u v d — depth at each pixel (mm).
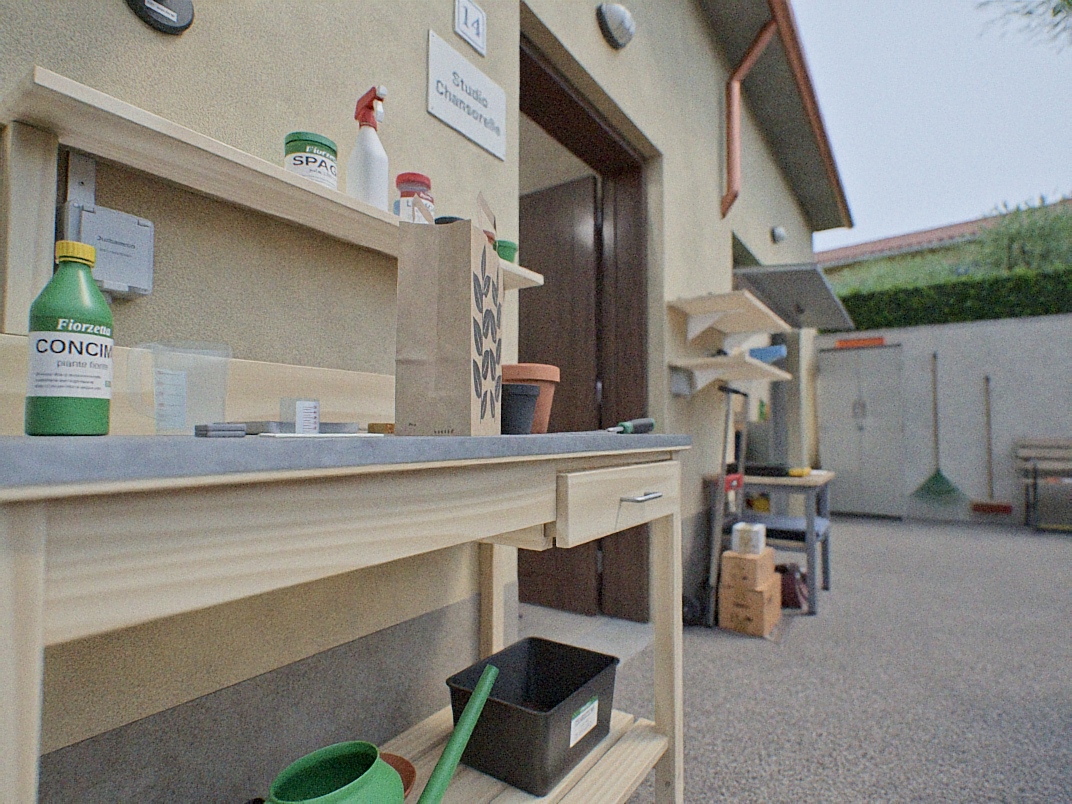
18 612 315
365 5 1184
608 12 2051
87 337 602
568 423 2720
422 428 716
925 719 1697
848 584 3192
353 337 1139
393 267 1232
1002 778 1409
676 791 1144
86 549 346
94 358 608
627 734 1164
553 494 793
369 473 527
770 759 1488
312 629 1048
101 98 657
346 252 1130
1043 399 5245
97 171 786
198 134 746
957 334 5625
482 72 1506
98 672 774
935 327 5728
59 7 755
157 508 379
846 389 5736
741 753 1515
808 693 1863
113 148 746
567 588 2689
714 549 2481
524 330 2889
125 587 363
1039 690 1890
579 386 2693
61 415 586
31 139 691
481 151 1495
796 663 2104
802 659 2141
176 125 723
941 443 5664
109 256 743
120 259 753
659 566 1178
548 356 2797
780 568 3066
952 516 5592
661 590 1174
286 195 894
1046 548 4195
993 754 1514
